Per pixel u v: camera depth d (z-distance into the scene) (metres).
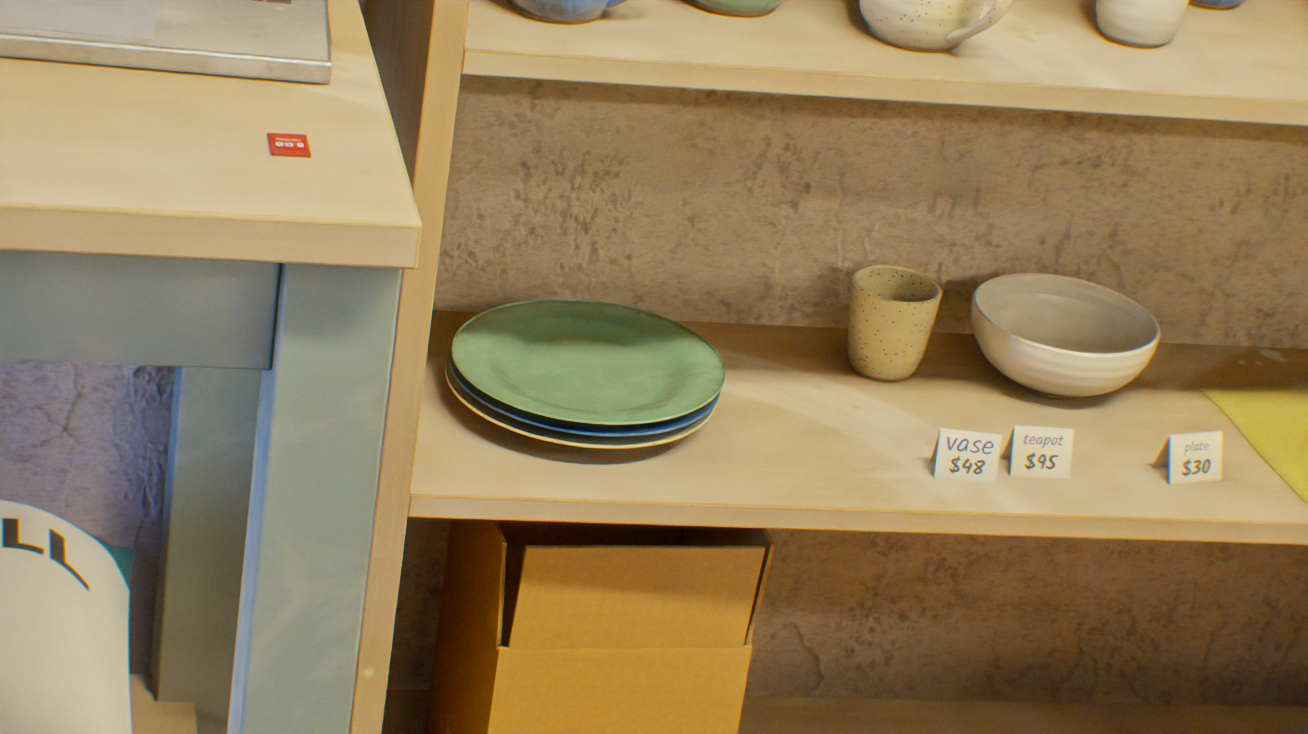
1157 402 2.685
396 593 2.396
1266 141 2.762
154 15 2.030
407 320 2.293
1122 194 2.762
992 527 2.467
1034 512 2.472
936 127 2.701
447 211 2.659
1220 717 2.970
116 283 1.857
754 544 2.557
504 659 2.504
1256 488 2.562
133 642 2.796
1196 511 2.511
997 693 2.981
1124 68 2.357
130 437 2.704
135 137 1.890
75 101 1.928
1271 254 2.815
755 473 2.470
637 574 2.486
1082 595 2.947
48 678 2.241
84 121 1.902
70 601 2.327
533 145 2.645
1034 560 2.920
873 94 2.281
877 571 2.896
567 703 2.537
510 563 2.711
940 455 2.500
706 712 2.571
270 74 1.995
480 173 2.648
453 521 2.671
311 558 1.946
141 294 1.863
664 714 2.563
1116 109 2.320
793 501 2.436
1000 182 2.736
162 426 2.704
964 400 2.638
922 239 2.748
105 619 2.384
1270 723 2.972
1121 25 2.392
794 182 2.702
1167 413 2.668
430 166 2.242
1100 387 2.622
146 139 1.890
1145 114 2.326
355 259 1.832
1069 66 2.345
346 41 2.082
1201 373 2.750
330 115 1.962
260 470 1.940
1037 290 2.736
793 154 2.690
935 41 2.319
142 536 2.749
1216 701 3.029
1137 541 2.930
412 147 2.256
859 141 2.695
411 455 2.344
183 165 1.862
